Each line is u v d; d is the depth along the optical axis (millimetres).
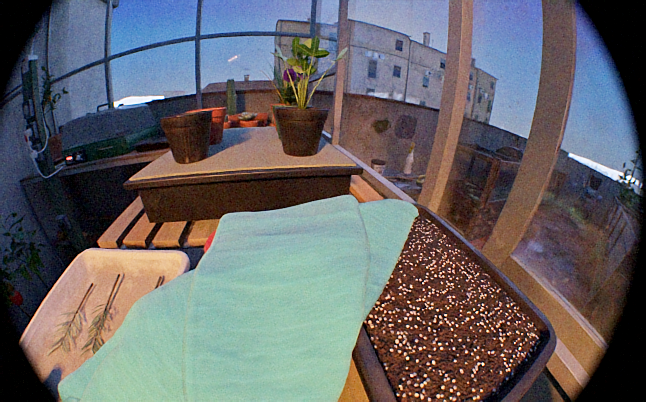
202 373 65
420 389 72
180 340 75
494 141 1832
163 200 260
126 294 150
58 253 741
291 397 70
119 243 228
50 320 74
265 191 297
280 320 99
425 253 176
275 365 82
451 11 184
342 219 175
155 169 254
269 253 128
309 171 277
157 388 55
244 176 258
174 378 61
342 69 672
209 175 246
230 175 252
